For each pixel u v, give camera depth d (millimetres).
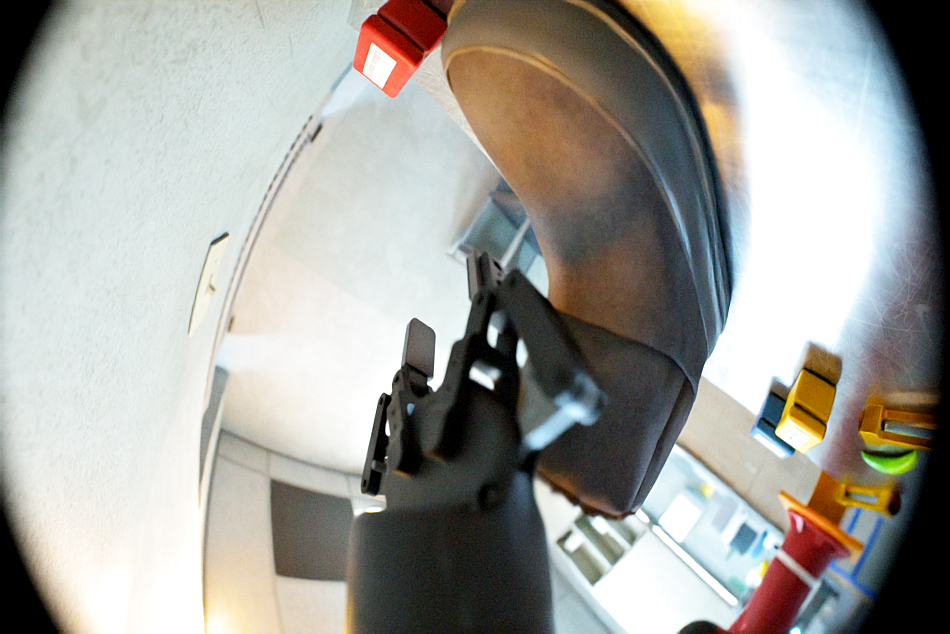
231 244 304
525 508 69
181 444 241
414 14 103
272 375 1233
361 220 1240
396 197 1286
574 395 68
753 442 849
